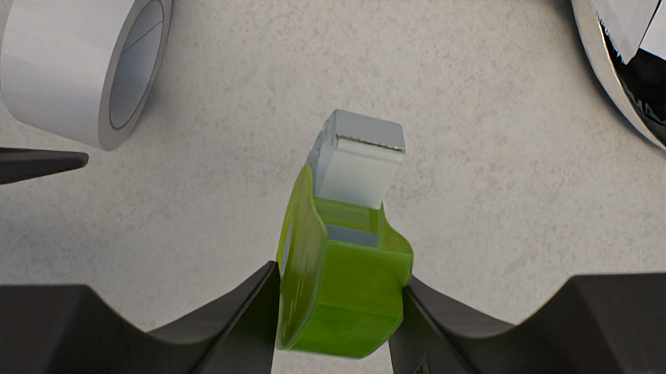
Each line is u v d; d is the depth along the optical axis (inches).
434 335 3.39
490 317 3.55
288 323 5.19
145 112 13.36
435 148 14.53
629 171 15.43
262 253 14.86
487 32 13.75
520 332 2.04
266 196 14.38
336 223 5.82
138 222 14.19
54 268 14.30
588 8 11.59
